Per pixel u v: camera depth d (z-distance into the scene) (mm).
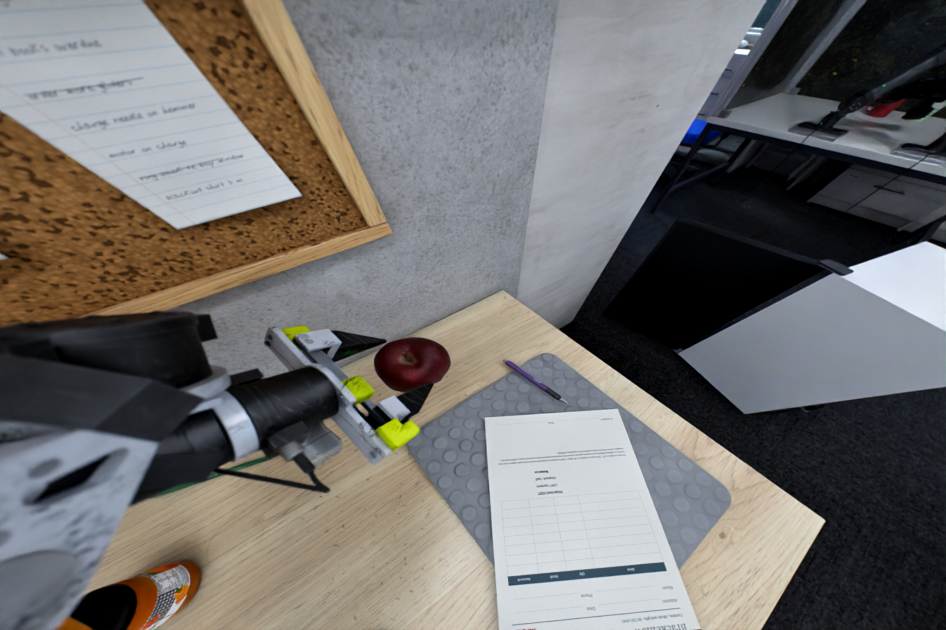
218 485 379
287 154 207
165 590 286
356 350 278
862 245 1846
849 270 692
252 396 166
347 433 209
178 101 160
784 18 1134
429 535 347
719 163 2571
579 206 563
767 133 1368
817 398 857
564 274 822
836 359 771
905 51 1422
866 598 795
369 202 268
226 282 251
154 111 158
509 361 489
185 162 180
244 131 184
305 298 333
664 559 327
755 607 309
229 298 280
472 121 278
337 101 207
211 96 165
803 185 2375
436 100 244
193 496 371
